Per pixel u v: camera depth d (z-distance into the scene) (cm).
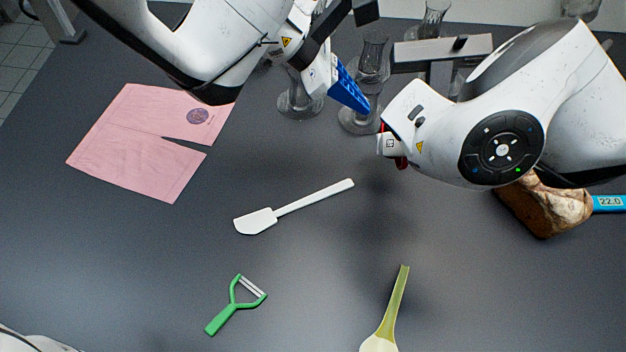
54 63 99.4
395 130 46.4
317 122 84.3
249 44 40.7
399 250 69.6
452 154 35.0
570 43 32.0
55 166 83.7
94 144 85.5
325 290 67.1
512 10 91.4
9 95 202.4
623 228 68.7
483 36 45.5
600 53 32.7
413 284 66.6
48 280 71.4
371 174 77.3
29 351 29.9
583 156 35.5
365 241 70.8
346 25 98.6
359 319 64.5
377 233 71.3
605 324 61.6
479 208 72.3
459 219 71.6
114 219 76.5
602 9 87.5
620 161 33.7
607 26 90.3
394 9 97.0
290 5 40.0
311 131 83.3
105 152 84.2
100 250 73.5
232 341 64.2
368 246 70.3
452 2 92.6
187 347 64.3
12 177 83.1
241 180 78.6
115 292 69.5
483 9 92.6
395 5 96.0
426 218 72.1
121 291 69.5
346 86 58.2
